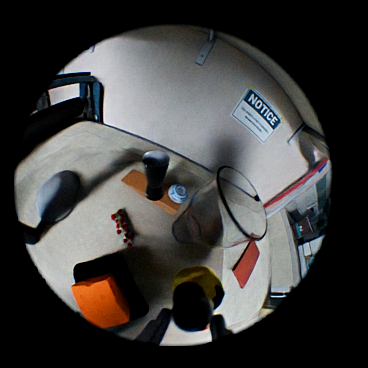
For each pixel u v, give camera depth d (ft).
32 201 0.257
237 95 0.688
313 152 0.573
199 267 0.325
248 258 0.635
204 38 0.296
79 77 0.444
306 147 0.619
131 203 0.618
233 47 0.291
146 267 0.429
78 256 0.303
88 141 0.752
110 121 1.247
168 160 0.494
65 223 0.353
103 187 0.593
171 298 0.350
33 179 0.310
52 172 0.436
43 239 0.220
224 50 0.353
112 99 0.967
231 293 0.422
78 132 0.760
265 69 0.316
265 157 1.076
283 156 0.926
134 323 0.189
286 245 1.091
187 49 0.436
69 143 0.637
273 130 0.773
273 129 0.765
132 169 0.768
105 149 0.784
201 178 1.057
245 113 0.797
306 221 0.870
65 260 0.247
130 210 0.589
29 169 0.302
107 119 1.222
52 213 0.302
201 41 0.332
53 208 0.311
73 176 0.485
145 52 0.486
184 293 0.191
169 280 0.419
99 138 0.833
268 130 0.807
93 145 0.752
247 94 0.632
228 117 0.911
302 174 0.910
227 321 0.251
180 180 0.915
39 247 0.178
